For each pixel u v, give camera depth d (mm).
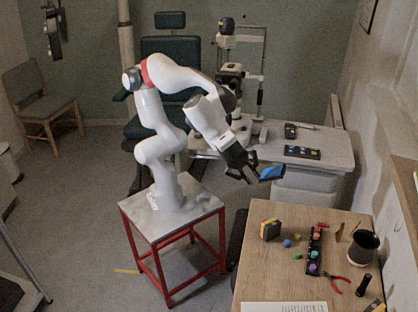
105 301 1879
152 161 1296
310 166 1669
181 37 1831
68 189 2400
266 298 1156
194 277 1904
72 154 2688
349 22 2213
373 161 1541
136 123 2066
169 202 1530
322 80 2693
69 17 1999
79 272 1966
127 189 2463
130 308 1879
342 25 2242
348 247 1349
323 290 1208
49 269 1943
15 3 1704
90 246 2095
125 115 2964
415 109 1398
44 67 2366
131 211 1536
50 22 1232
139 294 1941
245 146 1518
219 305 1978
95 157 2681
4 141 2331
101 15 2052
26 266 1505
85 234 2150
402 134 1344
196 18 2196
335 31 2293
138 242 2167
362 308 1187
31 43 2116
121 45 2011
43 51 2221
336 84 2717
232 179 2668
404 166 699
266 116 3034
